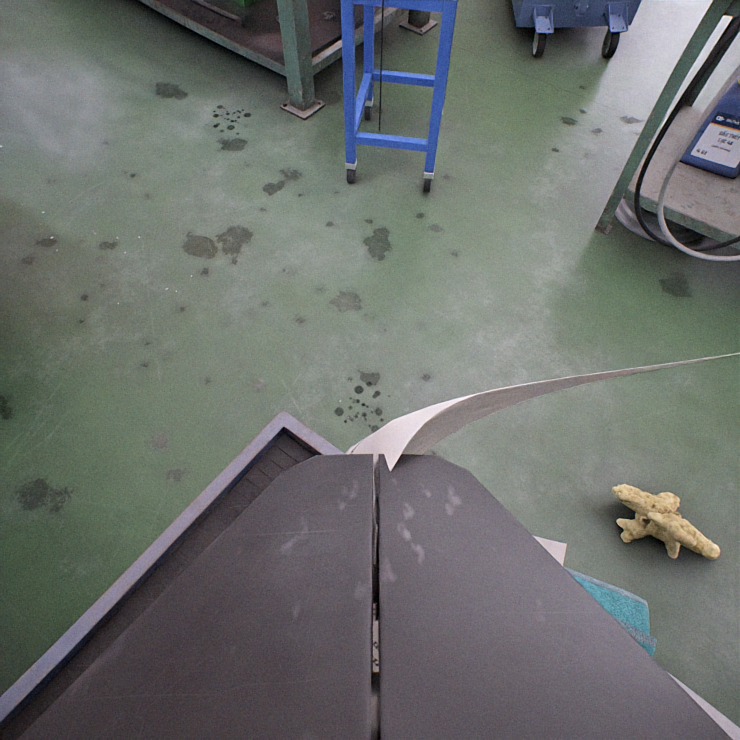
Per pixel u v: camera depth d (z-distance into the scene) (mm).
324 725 50
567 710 52
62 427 1555
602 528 1437
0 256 1887
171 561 413
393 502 83
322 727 50
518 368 1694
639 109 2426
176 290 1827
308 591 66
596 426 1594
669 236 1673
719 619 1331
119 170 2138
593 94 2482
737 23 1270
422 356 1710
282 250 1935
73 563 1362
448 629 61
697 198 1827
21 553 1373
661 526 1339
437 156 2228
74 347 1698
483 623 61
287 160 2193
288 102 2379
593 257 1950
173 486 1470
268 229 1988
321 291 1840
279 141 2255
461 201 2090
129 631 61
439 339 1746
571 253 1958
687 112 2076
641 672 56
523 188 2136
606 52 2596
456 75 2541
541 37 2547
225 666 56
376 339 1741
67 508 1433
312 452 464
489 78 2533
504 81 2523
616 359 1720
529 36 2732
